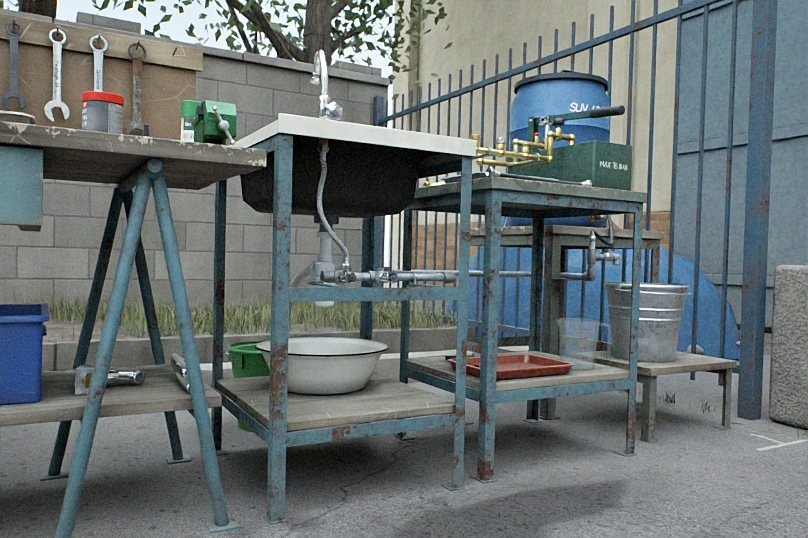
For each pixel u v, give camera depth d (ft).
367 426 4.818
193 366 4.239
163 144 3.957
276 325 4.444
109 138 3.808
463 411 5.245
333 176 5.137
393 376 9.512
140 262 5.529
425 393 5.635
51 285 13.348
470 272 7.326
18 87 5.178
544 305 7.679
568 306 12.893
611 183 6.176
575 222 8.235
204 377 8.163
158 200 4.105
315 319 13.601
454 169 5.408
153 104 5.681
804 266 7.469
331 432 4.675
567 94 8.172
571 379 5.882
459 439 5.235
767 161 7.832
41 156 3.672
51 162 4.323
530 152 6.843
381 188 5.359
